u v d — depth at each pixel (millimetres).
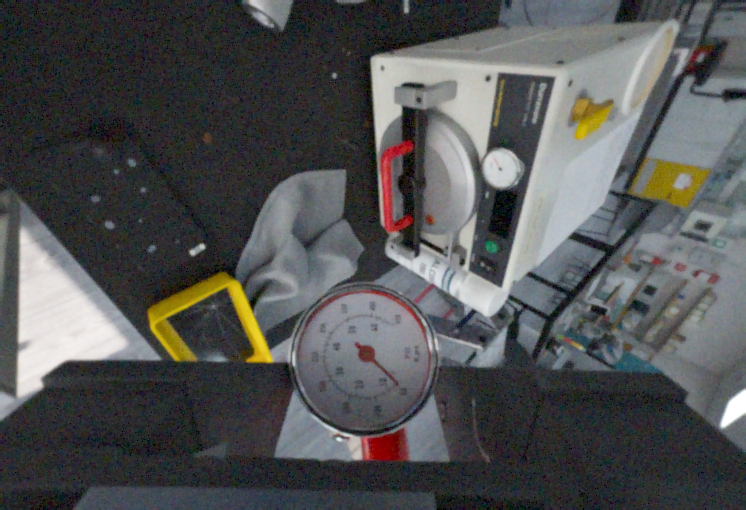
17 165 255
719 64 4024
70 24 241
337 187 469
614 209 5724
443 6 444
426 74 349
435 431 4456
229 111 334
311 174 431
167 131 307
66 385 57
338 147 441
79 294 966
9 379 353
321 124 409
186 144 322
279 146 386
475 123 332
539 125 286
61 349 1002
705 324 5918
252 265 434
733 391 5307
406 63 362
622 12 911
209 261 393
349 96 417
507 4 1592
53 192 275
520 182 324
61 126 261
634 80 354
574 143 333
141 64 274
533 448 59
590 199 475
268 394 106
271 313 495
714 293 5602
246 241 414
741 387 5130
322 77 382
